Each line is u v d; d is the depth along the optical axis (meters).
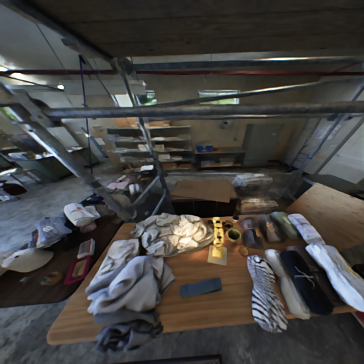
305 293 0.583
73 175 3.812
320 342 0.871
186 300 0.655
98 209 1.305
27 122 0.503
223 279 0.740
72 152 4.062
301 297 0.607
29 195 2.766
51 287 0.736
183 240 0.893
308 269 0.663
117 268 0.722
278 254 0.803
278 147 4.127
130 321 0.549
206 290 0.666
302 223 0.946
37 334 0.925
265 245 0.938
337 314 0.994
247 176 1.656
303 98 3.123
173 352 0.843
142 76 2.602
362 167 2.240
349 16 0.619
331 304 0.550
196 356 0.826
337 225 1.238
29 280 0.771
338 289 0.578
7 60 2.082
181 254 0.885
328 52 2.015
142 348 0.860
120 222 1.208
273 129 3.223
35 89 3.748
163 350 0.851
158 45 0.823
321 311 0.522
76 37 0.698
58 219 1.038
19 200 2.588
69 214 1.071
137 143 3.686
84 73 1.866
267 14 0.599
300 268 0.654
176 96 2.901
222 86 2.825
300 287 0.612
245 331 0.922
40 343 0.887
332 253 0.679
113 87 1.734
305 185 1.978
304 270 0.647
